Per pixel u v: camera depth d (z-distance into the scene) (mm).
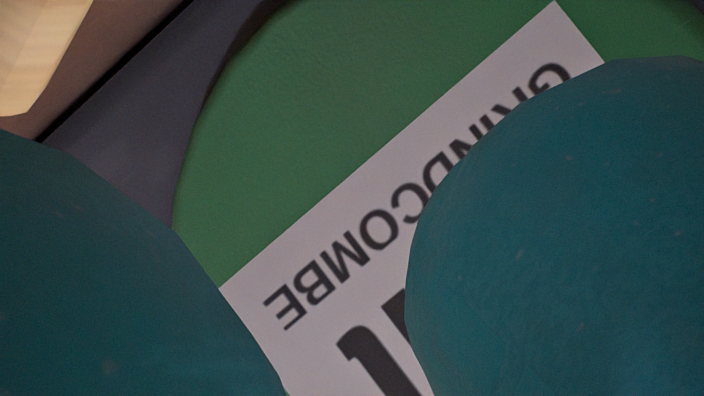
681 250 92
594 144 98
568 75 173
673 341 89
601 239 94
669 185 94
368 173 180
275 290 184
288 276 184
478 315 99
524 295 96
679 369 88
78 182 52
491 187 100
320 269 183
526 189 98
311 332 184
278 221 184
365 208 181
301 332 184
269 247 184
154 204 192
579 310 94
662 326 90
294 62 182
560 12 172
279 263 184
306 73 182
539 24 173
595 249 94
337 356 183
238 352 51
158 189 191
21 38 146
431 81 177
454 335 101
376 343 181
